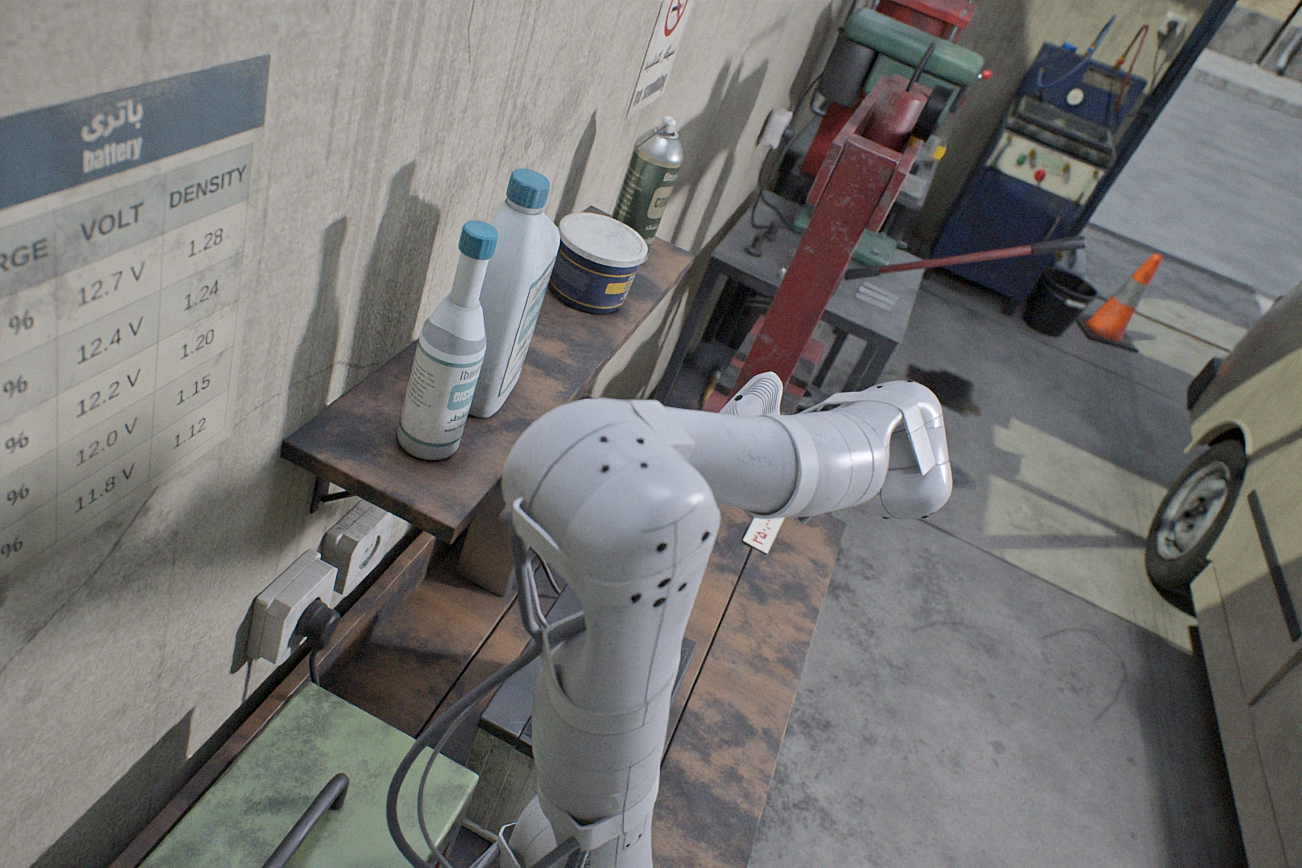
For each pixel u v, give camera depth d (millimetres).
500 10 885
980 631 3053
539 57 1016
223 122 605
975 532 3461
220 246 657
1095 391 4663
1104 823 2616
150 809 997
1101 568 3526
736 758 1322
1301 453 2960
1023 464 3932
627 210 1295
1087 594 3378
